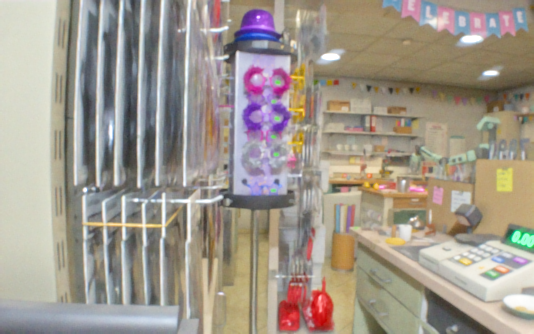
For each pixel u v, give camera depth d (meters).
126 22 0.332
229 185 1.595
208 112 0.535
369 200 3.780
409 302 1.157
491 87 5.770
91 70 0.333
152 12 0.359
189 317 0.372
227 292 3.221
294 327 2.144
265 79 1.433
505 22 2.117
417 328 1.093
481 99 5.970
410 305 1.149
